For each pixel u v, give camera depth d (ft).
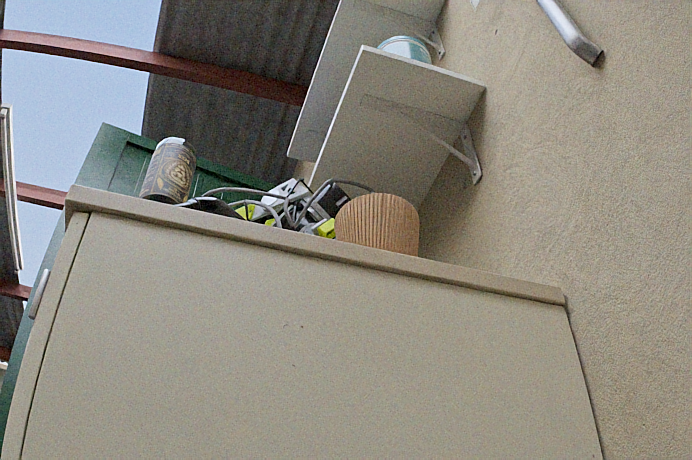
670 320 1.574
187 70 8.126
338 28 4.316
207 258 1.745
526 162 2.634
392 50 3.408
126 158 6.201
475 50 3.456
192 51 8.257
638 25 1.931
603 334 1.878
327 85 4.680
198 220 1.812
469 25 3.622
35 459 1.162
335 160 3.562
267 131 9.429
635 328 1.725
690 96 1.623
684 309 1.524
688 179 1.601
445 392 1.687
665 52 1.765
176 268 1.683
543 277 2.321
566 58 2.428
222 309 1.641
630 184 1.889
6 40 7.416
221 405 1.442
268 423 1.451
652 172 1.781
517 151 2.736
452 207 3.355
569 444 1.684
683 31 1.665
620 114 2.000
